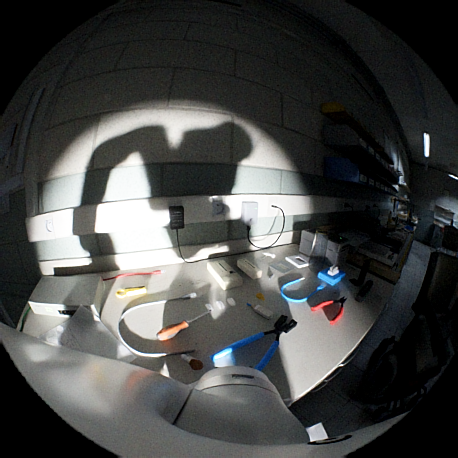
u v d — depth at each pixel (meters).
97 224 0.435
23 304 0.260
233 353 0.277
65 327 0.213
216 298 0.452
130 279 0.493
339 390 0.577
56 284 0.298
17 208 0.240
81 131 0.351
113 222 0.461
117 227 0.471
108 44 0.197
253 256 0.720
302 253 0.753
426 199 2.972
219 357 0.259
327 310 0.383
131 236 0.551
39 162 0.276
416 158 2.780
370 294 0.411
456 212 1.507
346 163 0.736
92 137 0.384
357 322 0.313
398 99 0.970
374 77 0.871
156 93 0.438
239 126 0.619
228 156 0.637
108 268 0.512
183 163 0.573
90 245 0.479
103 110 0.367
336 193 1.024
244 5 0.287
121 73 0.331
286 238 0.861
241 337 0.320
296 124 0.738
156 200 0.513
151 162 0.521
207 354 0.271
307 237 0.714
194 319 0.350
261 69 0.564
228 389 0.077
